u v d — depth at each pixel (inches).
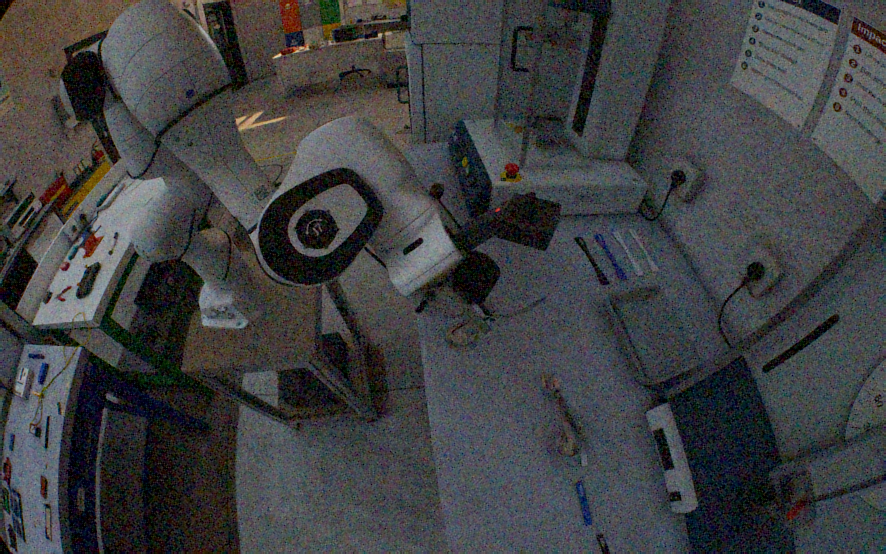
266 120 129.92
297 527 34.03
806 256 13.20
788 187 13.91
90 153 64.17
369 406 42.54
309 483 39.21
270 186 12.55
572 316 23.38
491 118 40.27
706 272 25.01
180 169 15.22
